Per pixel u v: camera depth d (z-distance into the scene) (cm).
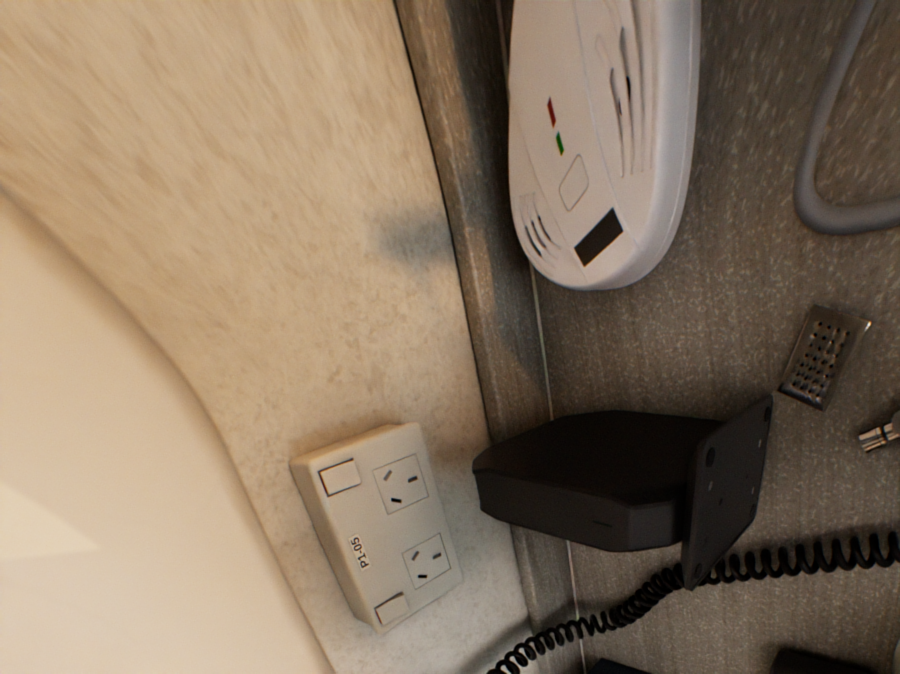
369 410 28.5
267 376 23.2
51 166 19.2
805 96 22.1
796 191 21.7
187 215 20.7
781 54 22.3
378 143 25.2
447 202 27.9
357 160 24.6
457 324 31.7
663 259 27.6
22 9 19.4
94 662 5.3
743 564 35.8
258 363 22.7
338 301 24.9
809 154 21.0
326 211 23.7
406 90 26.2
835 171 22.1
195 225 20.8
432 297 29.5
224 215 21.3
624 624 45.3
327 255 24.0
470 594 39.8
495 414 35.1
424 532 30.3
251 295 22.0
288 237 22.7
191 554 5.6
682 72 22.5
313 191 23.3
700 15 23.2
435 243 28.5
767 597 36.0
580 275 27.8
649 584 41.5
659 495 22.4
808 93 22.1
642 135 22.6
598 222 25.2
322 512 25.2
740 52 22.9
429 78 25.7
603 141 23.6
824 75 21.8
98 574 5.1
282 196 22.5
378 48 25.3
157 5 20.9
